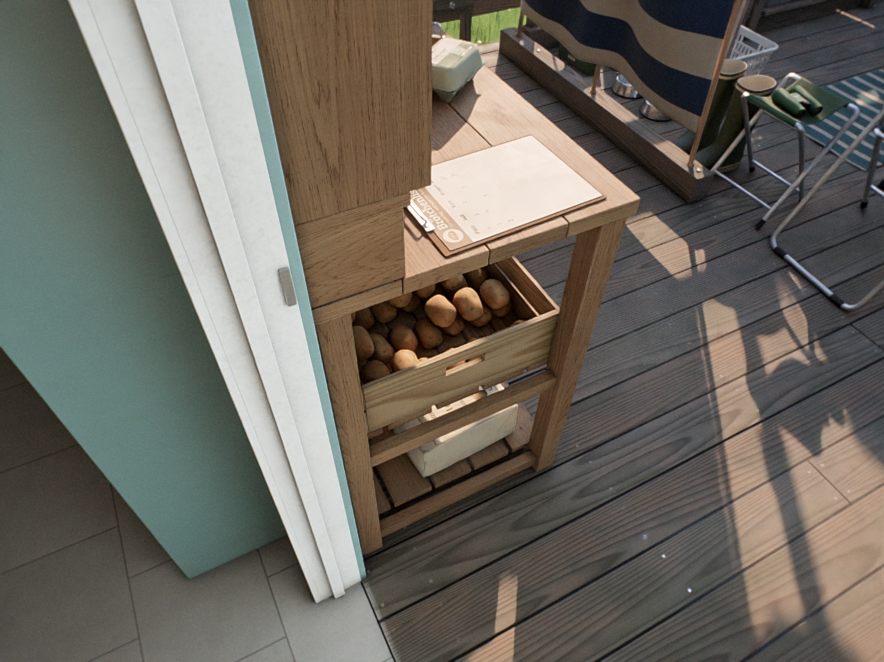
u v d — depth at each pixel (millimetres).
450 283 1448
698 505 1658
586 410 1853
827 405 1878
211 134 579
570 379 1413
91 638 1420
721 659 1411
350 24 622
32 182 719
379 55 659
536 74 3145
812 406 1875
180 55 509
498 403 1361
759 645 1432
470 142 1163
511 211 1022
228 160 605
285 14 587
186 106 539
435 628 1446
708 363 1978
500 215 1014
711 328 2077
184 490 1256
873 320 2112
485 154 1130
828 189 2602
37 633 1426
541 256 2301
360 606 1475
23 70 640
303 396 913
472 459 1648
